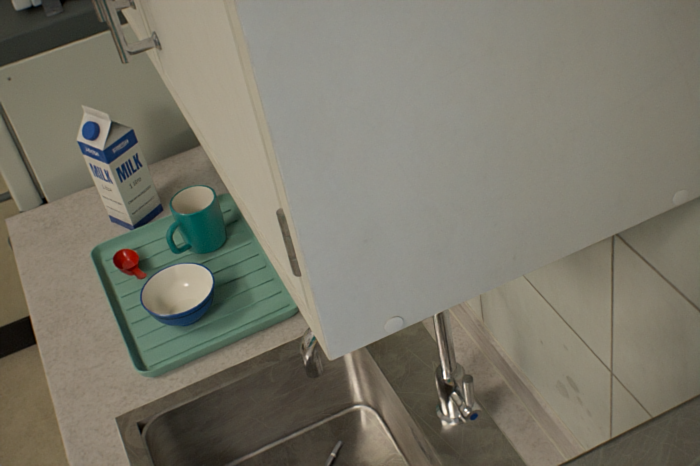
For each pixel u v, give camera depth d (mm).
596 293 992
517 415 1305
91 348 1524
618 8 559
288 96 499
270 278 1573
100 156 1629
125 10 1006
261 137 533
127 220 1716
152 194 1729
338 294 591
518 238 631
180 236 1695
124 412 1414
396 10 498
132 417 1402
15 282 2678
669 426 662
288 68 490
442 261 613
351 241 572
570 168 615
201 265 1536
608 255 934
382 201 565
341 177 543
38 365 2739
